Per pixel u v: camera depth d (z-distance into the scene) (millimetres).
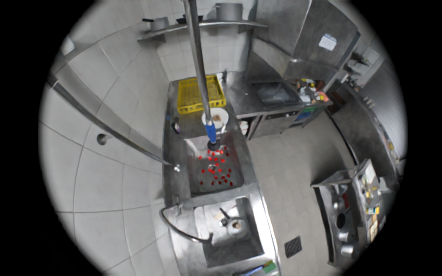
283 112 1167
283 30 483
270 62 759
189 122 1001
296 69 631
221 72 1269
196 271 401
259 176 1555
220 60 1127
